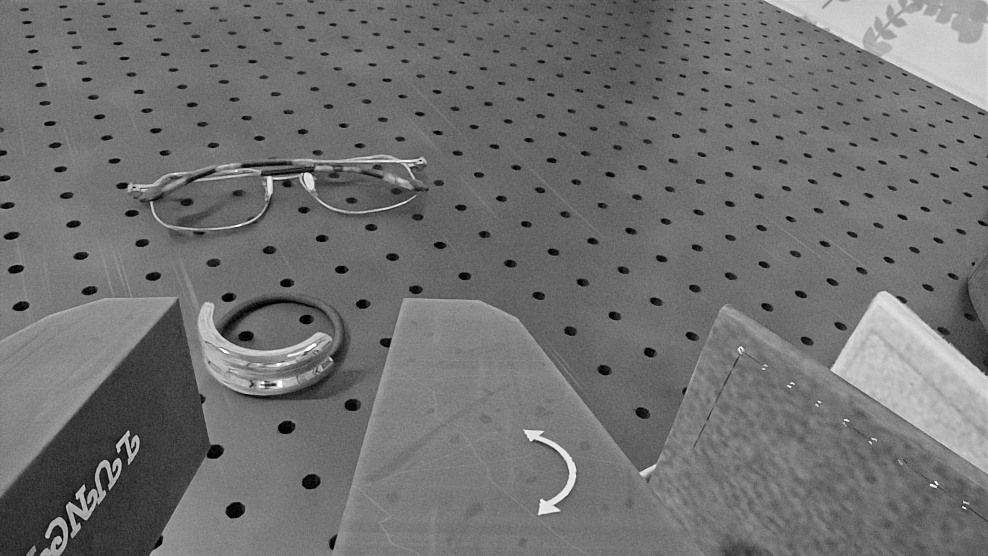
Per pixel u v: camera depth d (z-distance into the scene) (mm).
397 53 521
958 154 517
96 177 357
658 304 343
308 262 328
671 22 655
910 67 640
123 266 310
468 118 457
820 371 108
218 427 253
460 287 329
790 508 120
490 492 62
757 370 115
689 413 130
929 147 519
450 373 79
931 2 610
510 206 386
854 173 470
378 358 289
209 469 240
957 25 597
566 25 612
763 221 408
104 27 493
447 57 527
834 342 334
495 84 502
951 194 466
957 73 607
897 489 104
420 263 338
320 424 260
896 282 379
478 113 464
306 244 338
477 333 87
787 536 123
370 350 291
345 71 487
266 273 319
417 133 434
